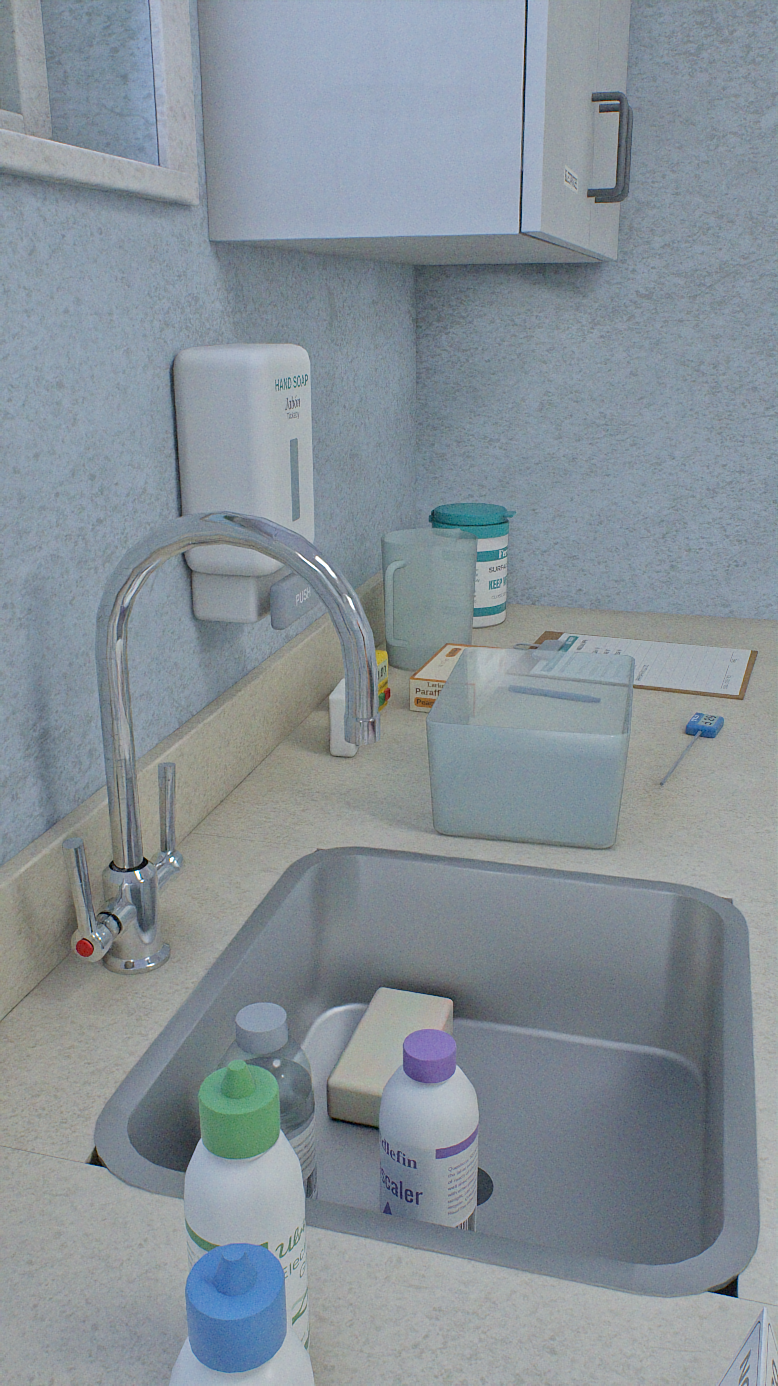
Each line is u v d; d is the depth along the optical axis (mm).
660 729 1399
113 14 973
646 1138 951
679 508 1865
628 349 1812
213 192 1095
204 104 1073
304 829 1139
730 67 1658
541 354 1850
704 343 1780
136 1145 748
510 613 1927
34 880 863
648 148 1718
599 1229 858
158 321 1025
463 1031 1092
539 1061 1048
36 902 868
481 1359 566
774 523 1833
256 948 937
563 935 1048
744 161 1689
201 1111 512
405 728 1408
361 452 1650
